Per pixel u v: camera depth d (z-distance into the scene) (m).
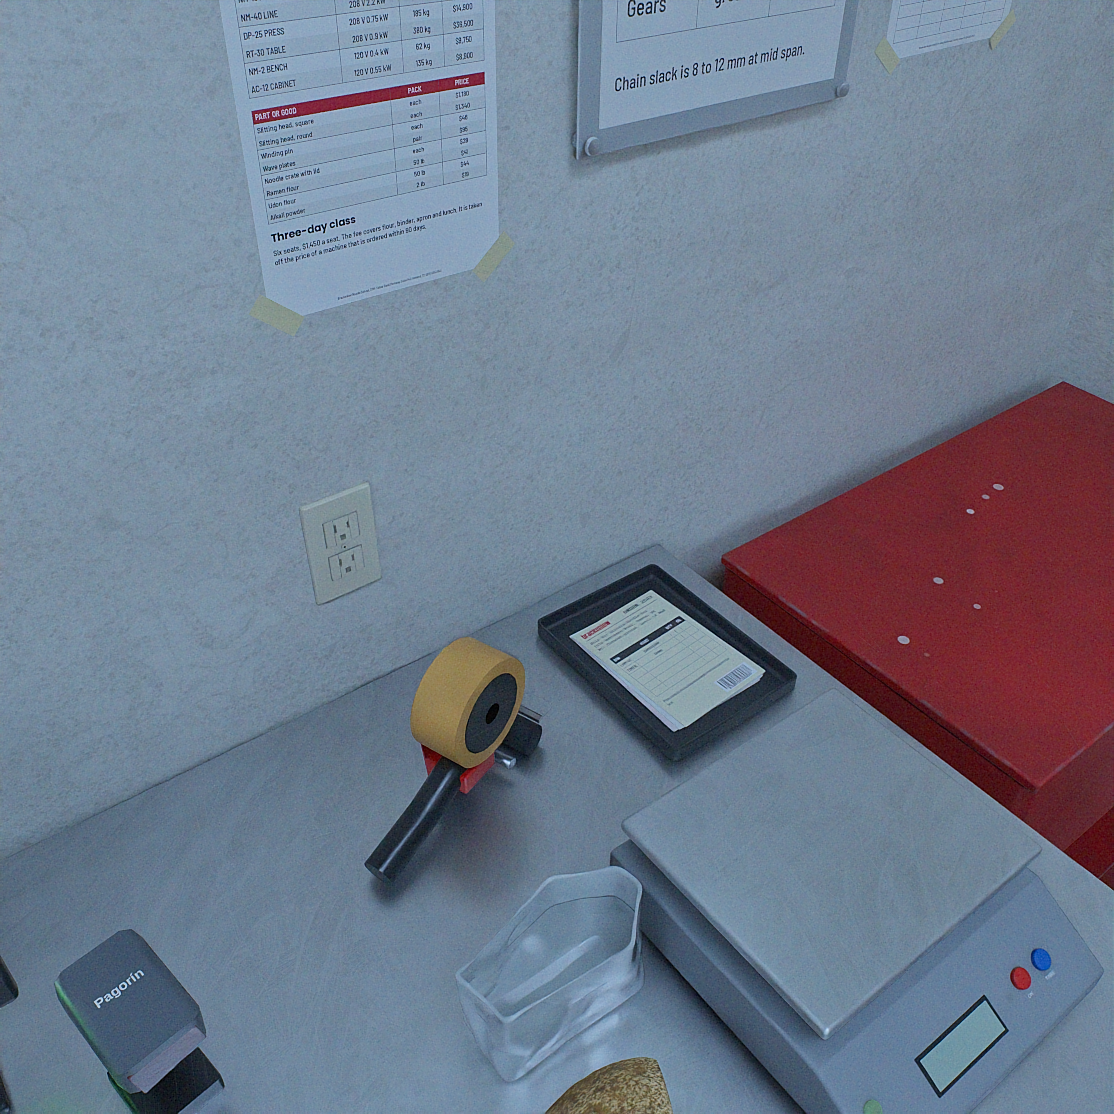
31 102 0.633
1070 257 1.546
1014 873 0.778
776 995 0.741
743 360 1.196
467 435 0.998
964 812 0.820
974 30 1.140
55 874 0.898
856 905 0.756
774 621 1.261
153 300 0.745
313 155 0.761
